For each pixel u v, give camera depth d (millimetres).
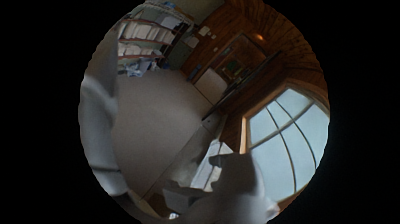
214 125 2241
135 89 1320
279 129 814
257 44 1637
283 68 1593
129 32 689
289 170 414
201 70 2469
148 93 1482
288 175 388
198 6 1175
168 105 1655
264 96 1558
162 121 1379
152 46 1570
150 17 835
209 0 1052
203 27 1908
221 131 1926
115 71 63
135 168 740
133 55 1174
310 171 199
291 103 885
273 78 1797
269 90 1545
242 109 2058
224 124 2178
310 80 561
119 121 889
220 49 2055
